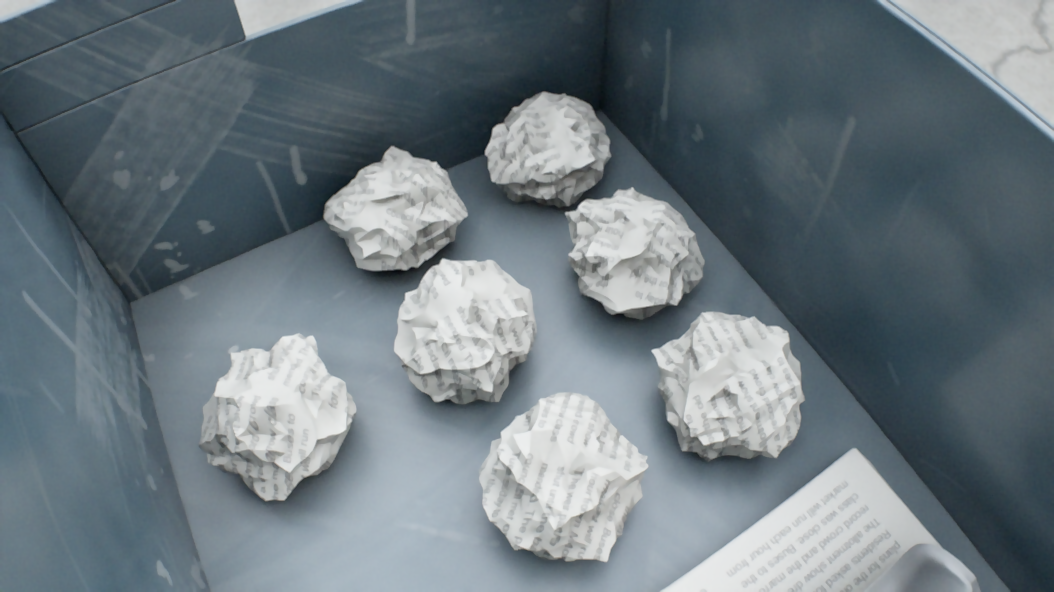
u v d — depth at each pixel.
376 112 0.404
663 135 0.440
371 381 0.378
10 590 0.150
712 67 0.368
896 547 0.303
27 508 0.178
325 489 0.342
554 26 0.423
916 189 0.277
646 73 0.428
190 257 0.408
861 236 0.318
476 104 0.439
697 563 0.320
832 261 0.344
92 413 0.265
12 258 0.242
